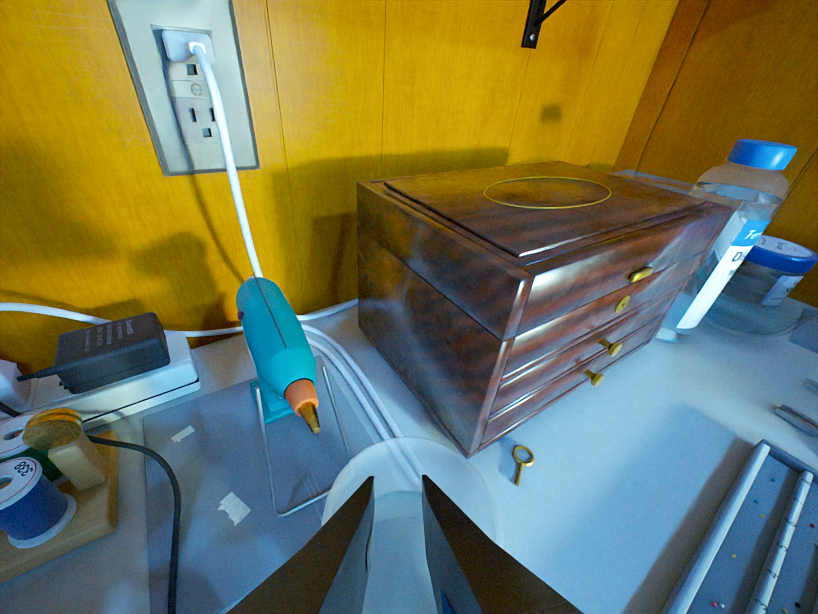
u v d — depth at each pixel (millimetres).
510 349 188
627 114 580
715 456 266
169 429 251
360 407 281
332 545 75
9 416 220
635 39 494
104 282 272
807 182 456
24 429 178
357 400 287
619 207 249
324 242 368
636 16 471
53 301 259
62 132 219
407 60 322
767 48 452
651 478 247
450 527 81
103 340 240
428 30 319
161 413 262
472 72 368
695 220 246
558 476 244
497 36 363
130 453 237
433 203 229
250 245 249
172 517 204
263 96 271
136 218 263
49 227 237
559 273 173
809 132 443
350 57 292
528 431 273
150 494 214
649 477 248
